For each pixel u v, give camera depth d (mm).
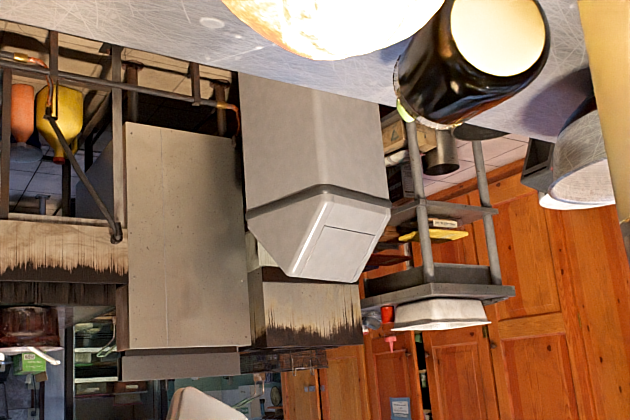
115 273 1930
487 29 413
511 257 3505
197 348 2187
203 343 2105
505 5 418
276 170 2001
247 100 2146
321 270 1986
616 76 323
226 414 91
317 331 2329
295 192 1927
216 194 2260
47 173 3284
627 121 317
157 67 2281
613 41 325
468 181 3873
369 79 575
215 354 2218
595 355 3144
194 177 2229
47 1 431
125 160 2115
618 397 3165
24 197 3649
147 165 2145
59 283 1880
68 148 1892
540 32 419
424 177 3772
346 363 4757
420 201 2282
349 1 263
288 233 1931
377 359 4425
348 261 2045
